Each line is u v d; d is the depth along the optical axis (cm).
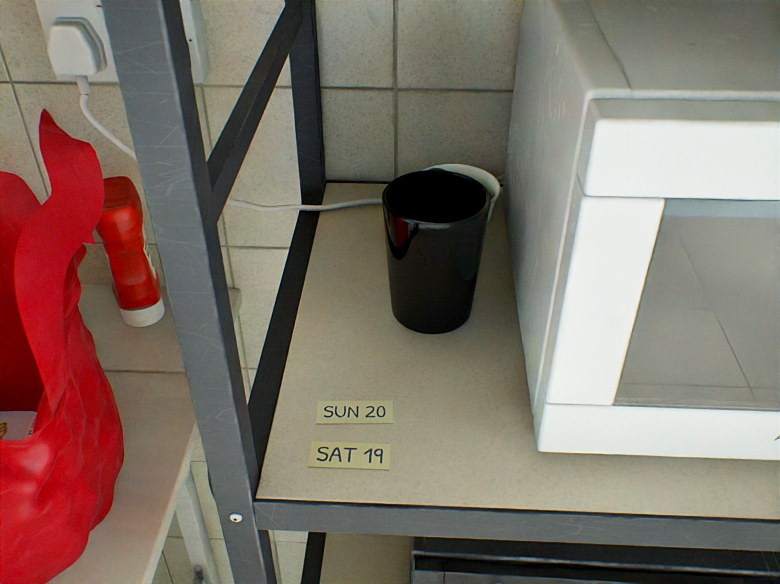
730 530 47.9
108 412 65.6
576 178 39.8
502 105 76.8
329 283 67.1
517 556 64.0
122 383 79.8
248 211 86.2
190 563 131.4
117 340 85.2
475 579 63.6
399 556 88.0
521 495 49.0
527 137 58.4
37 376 75.6
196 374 41.7
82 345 61.4
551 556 63.9
